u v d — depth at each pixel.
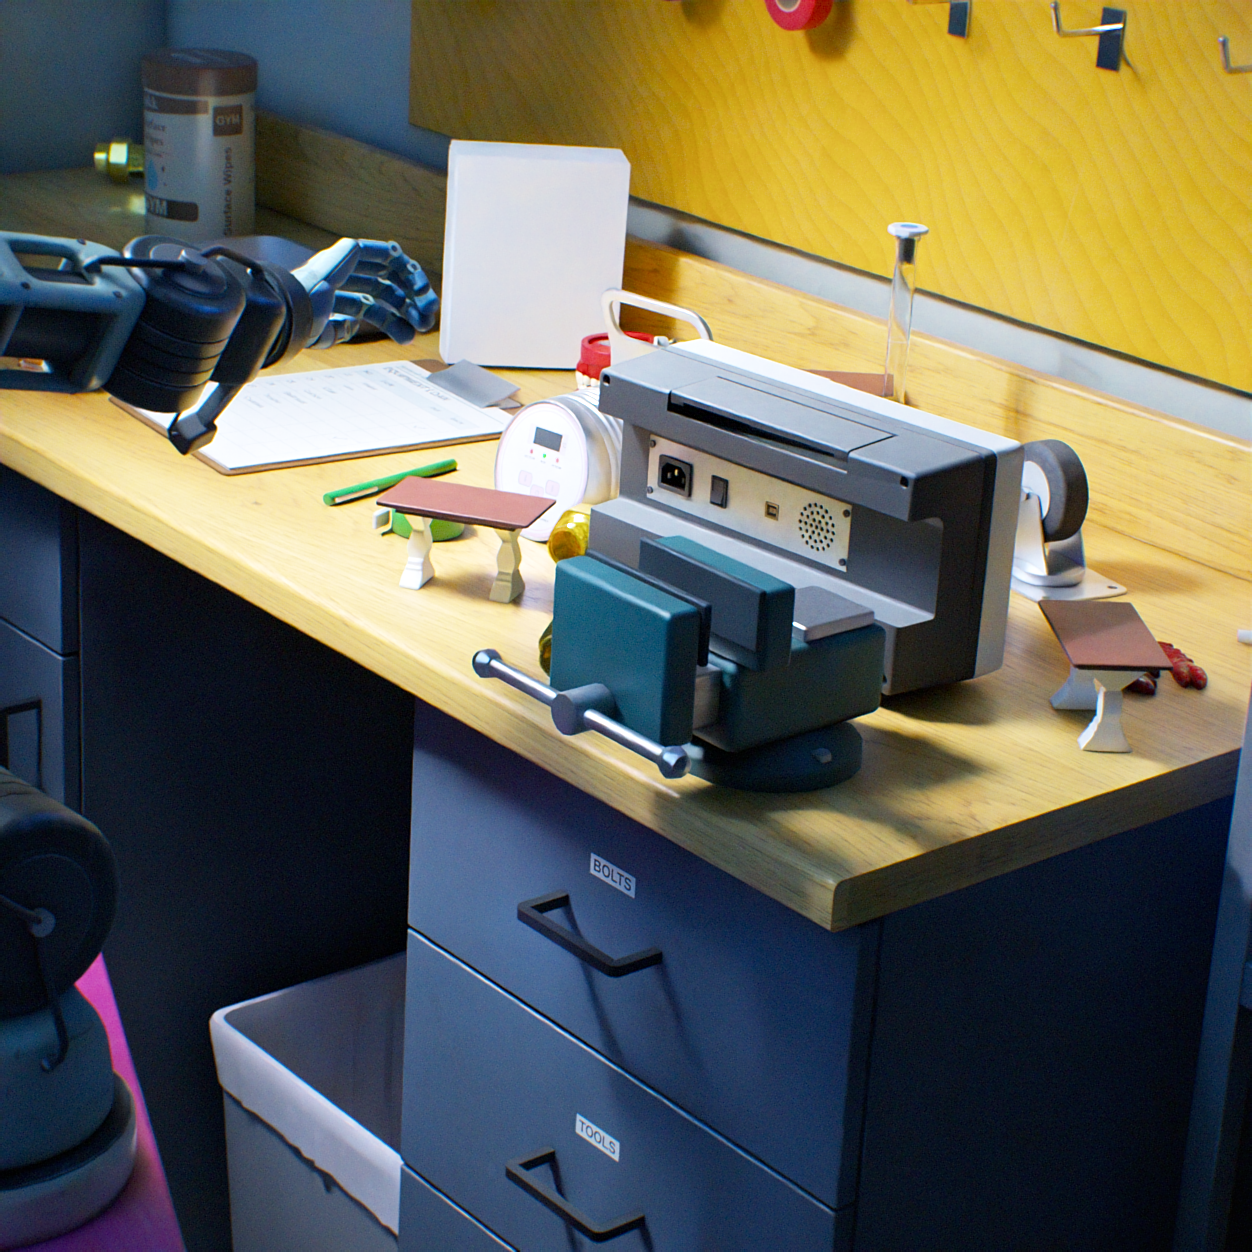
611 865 1.815
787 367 1.987
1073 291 2.248
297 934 2.617
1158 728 1.851
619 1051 1.847
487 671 1.713
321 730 2.561
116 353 1.647
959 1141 1.763
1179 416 2.207
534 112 2.737
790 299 2.462
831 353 2.434
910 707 1.860
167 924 2.515
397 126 2.941
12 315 1.578
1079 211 2.228
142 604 2.392
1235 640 2.012
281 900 2.592
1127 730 1.845
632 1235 1.874
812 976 1.681
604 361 2.385
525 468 2.128
